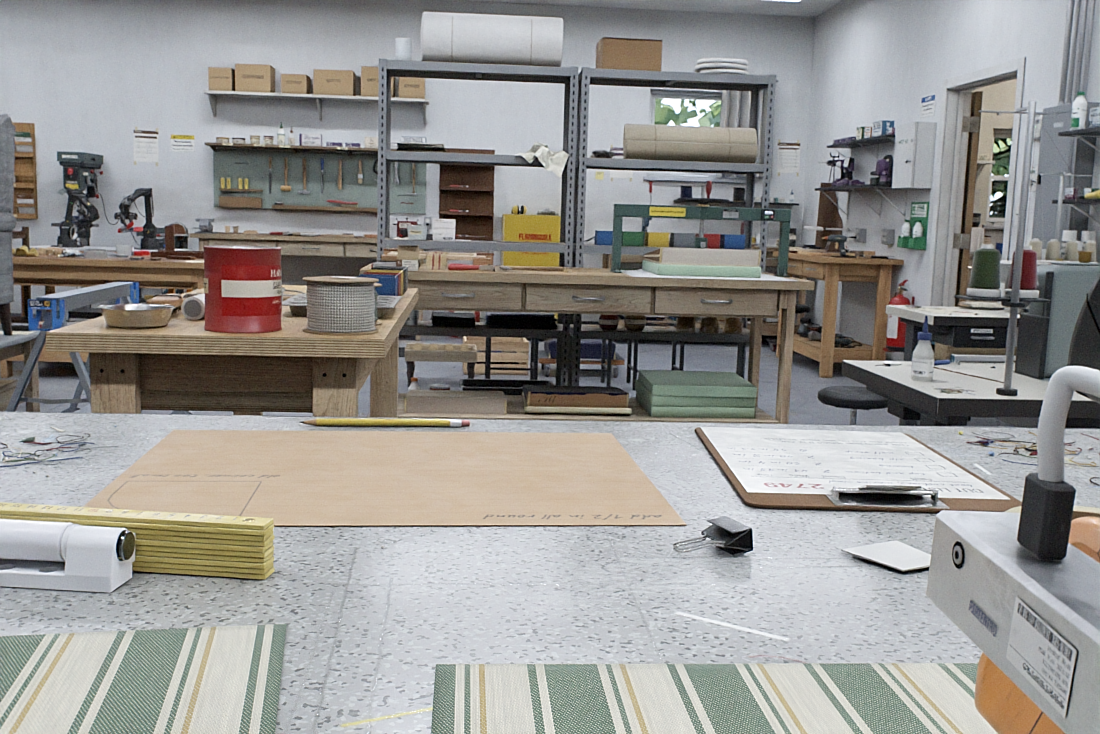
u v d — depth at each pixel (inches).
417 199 394.86
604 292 191.90
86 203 308.13
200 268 269.50
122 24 379.70
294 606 24.38
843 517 33.22
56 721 18.52
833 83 375.73
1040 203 230.10
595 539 30.16
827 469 38.93
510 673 21.02
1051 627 9.00
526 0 383.22
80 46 379.66
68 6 377.55
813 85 397.64
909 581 27.40
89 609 23.82
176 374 88.72
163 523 26.06
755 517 32.91
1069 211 219.29
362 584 25.89
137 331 86.00
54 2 377.02
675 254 195.62
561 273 192.28
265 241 368.83
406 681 20.66
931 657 22.59
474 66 212.67
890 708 20.00
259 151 388.33
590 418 195.60
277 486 34.65
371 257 373.04
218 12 381.56
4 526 25.20
